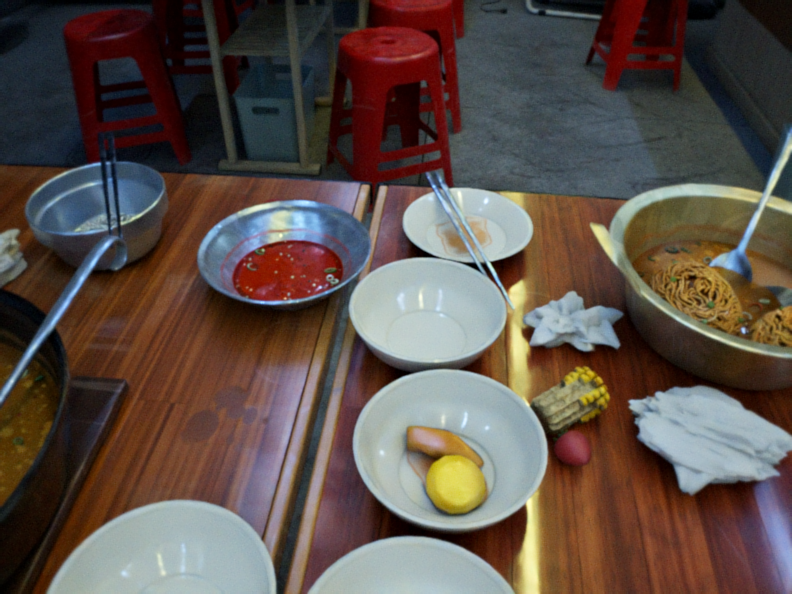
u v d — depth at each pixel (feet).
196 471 1.450
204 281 1.962
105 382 1.579
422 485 1.410
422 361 1.527
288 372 1.683
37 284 1.945
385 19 7.102
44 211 1.998
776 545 1.318
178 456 1.480
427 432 1.441
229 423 1.555
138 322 1.821
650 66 8.867
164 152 7.593
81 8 11.950
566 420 1.499
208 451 1.492
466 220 2.081
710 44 10.704
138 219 1.878
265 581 1.143
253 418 1.565
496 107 8.598
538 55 10.099
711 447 1.387
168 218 2.219
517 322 1.836
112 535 1.200
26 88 9.073
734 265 1.896
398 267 1.818
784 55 7.611
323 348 1.752
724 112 8.630
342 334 5.280
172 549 1.251
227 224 1.989
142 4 12.082
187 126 8.112
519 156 7.577
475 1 12.256
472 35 10.764
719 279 1.721
